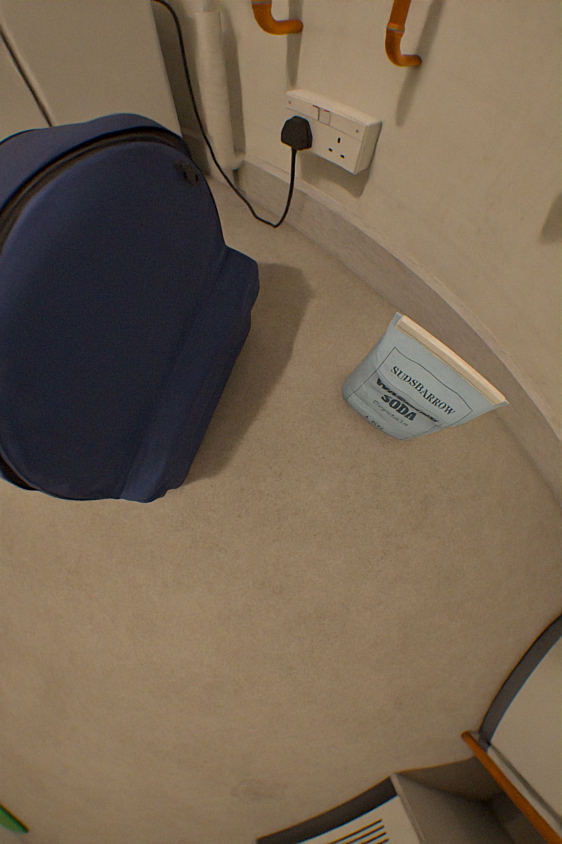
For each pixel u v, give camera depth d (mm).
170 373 287
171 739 356
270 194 522
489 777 284
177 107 452
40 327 117
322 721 372
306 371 499
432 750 336
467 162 223
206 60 249
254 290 359
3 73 123
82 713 358
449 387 280
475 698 364
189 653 404
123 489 268
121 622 412
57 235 106
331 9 137
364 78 210
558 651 309
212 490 461
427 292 429
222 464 469
